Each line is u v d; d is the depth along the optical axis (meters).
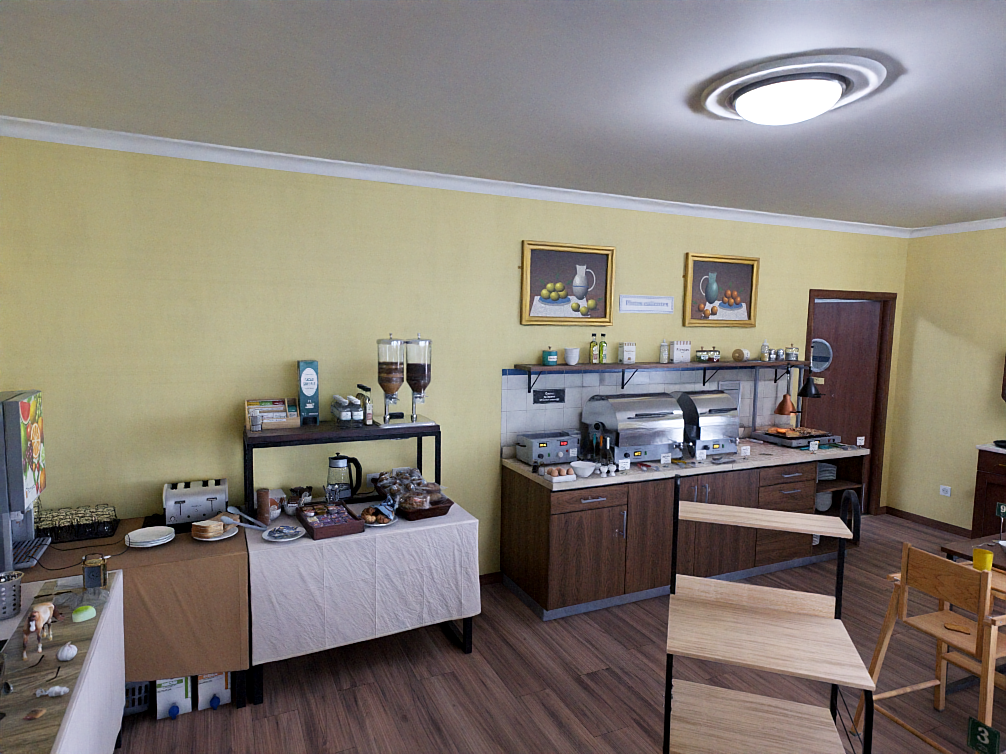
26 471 2.540
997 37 1.919
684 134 2.892
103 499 3.217
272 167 3.394
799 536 4.515
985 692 2.350
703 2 1.708
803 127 2.777
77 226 3.058
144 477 3.285
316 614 2.966
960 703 3.041
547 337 4.242
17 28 1.970
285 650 2.920
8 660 1.923
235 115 2.740
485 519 4.174
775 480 4.354
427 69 2.185
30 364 3.033
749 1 1.702
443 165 3.542
